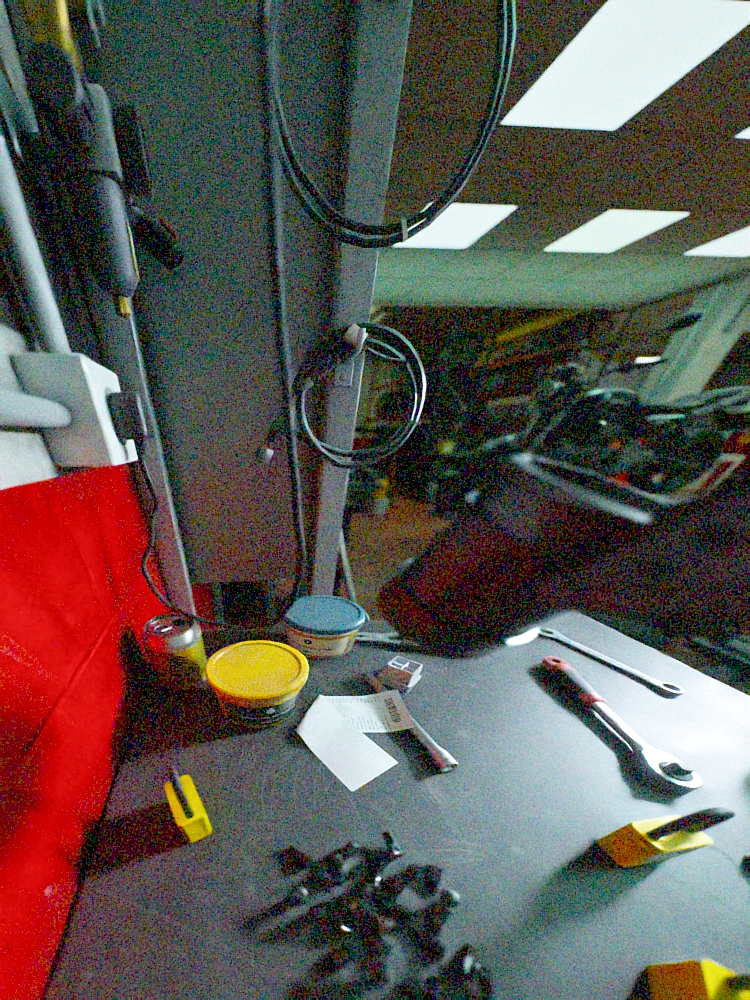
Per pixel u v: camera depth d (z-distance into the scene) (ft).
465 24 3.935
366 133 0.984
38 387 0.740
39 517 0.761
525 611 0.489
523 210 7.225
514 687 1.352
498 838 0.848
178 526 1.823
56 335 0.765
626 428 8.622
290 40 0.936
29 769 0.648
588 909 0.719
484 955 0.658
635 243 8.543
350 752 1.082
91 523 1.039
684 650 5.520
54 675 0.762
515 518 0.427
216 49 0.935
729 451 27.696
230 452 1.617
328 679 1.412
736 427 8.274
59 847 0.721
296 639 1.501
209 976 0.637
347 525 5.228
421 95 4.748
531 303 12.363
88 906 0.735
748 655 4.035
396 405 21.581
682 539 0.323
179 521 1.819
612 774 1.002
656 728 1.155
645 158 5.896
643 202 7.026
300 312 1.310
